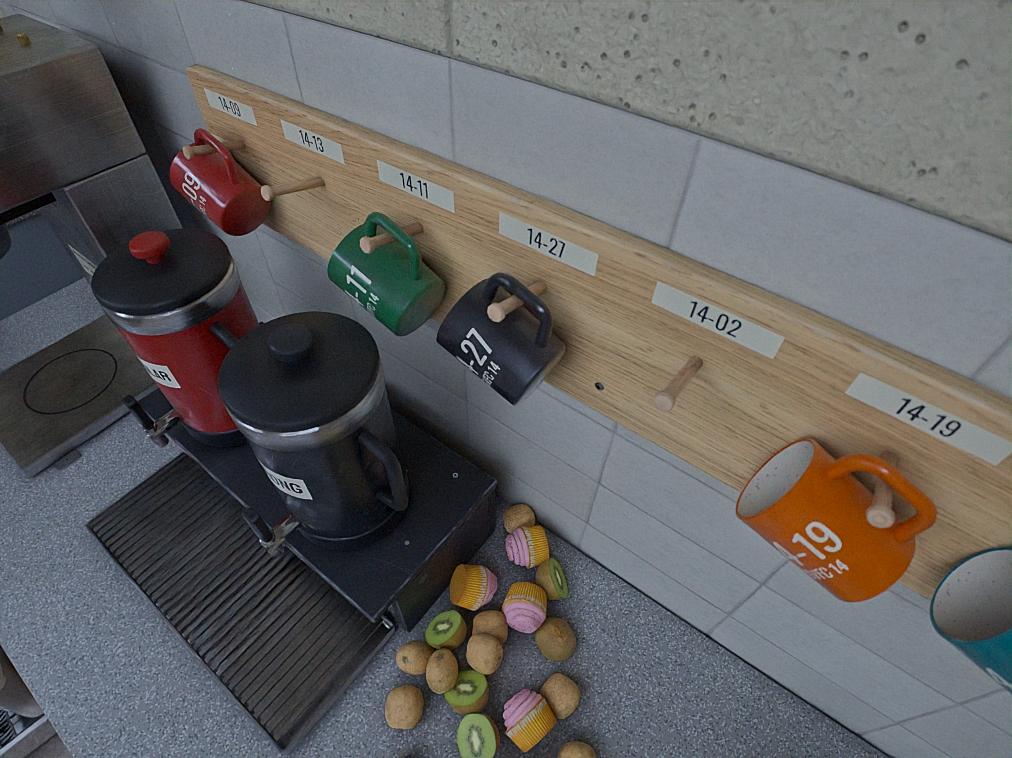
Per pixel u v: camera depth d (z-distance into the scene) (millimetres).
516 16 371
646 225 412
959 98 255
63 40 672
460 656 717
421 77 455
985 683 479
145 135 884
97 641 707
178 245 607
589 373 523
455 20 402
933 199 289
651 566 730
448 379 754
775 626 635
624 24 332
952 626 371
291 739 642
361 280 532
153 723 647
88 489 858
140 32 691
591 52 355
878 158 293
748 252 374
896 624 506
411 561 649
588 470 677
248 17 542
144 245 564
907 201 299
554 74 381
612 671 710
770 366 392
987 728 514
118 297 554
